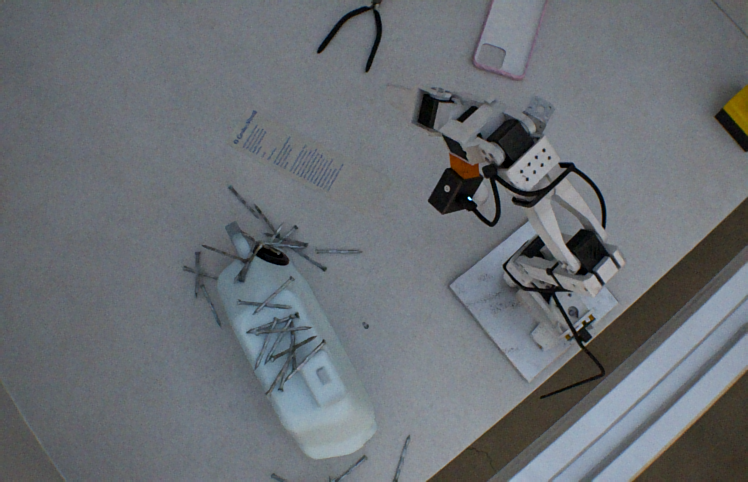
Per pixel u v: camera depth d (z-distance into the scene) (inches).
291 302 34.27
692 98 43.52
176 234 41.00
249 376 39.27
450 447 38.58
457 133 29.76
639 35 44.44
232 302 34.92
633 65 43.94
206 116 42.67
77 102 42.79
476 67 43.66
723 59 44.22
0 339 39.40
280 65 43.49
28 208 41.21
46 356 39.25
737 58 44.27
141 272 40.46
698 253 75.23
